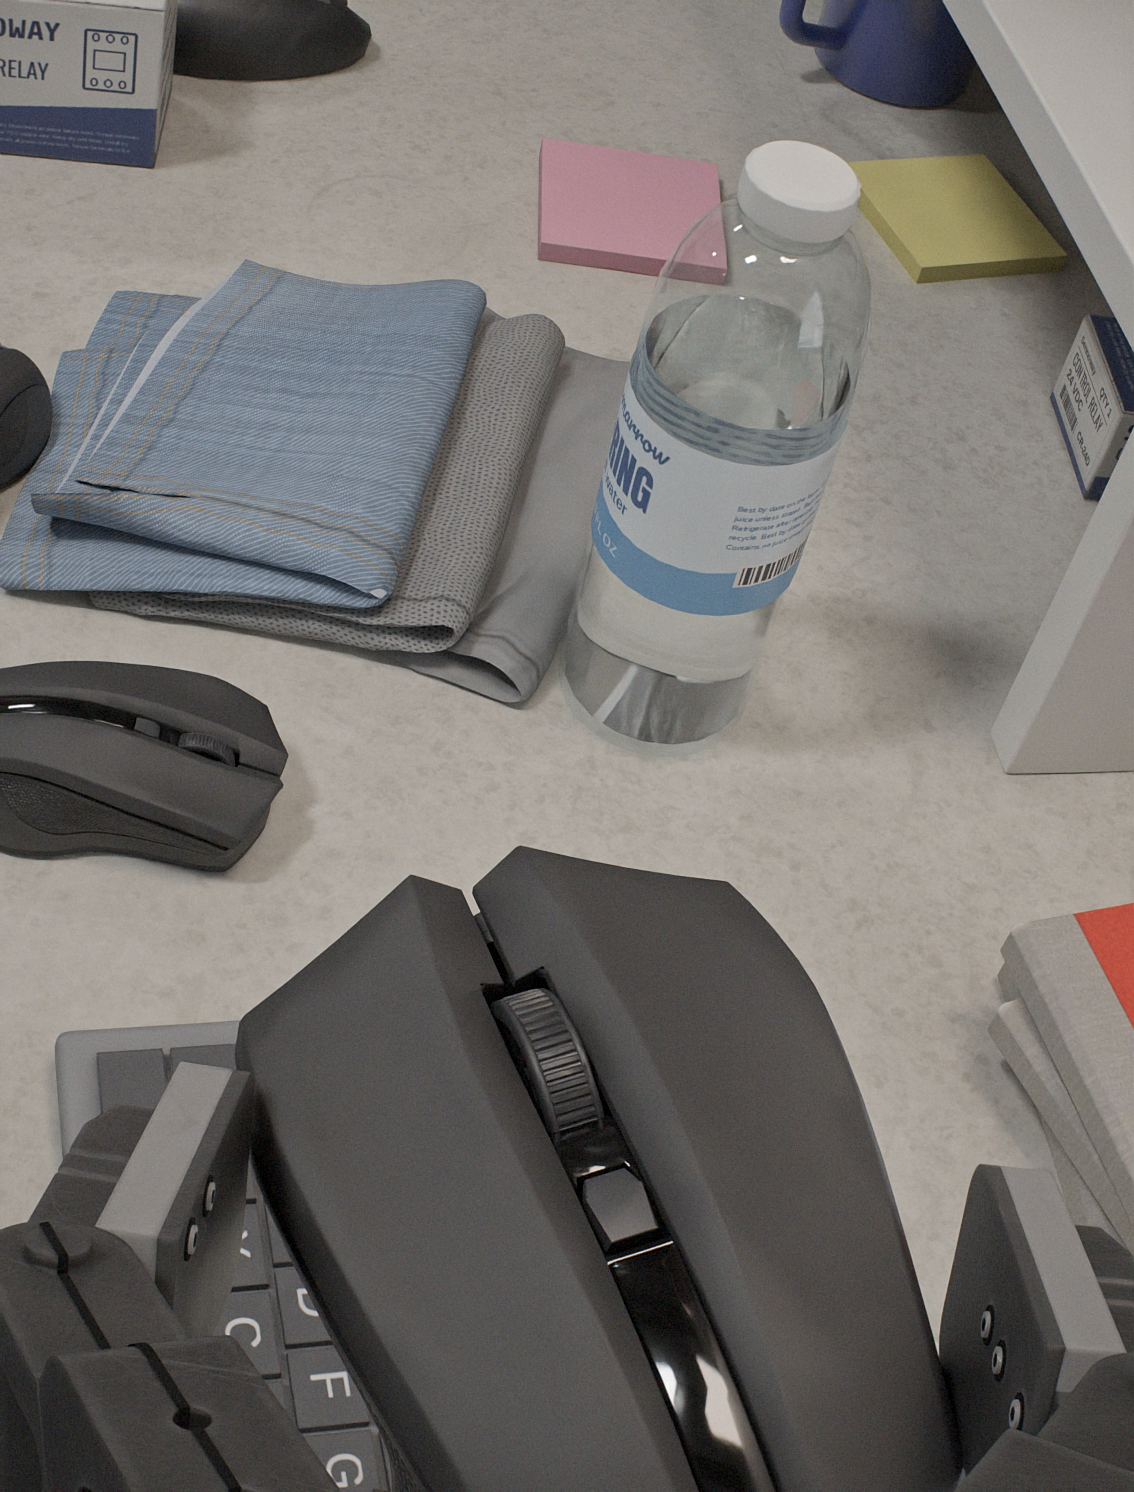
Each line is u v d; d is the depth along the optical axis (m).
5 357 0.705
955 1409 0.189
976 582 0.767
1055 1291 0.171
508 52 0.947
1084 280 0.911
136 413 0.725
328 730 0.667
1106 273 0.597
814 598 0.746
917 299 0.876
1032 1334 0.166
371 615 0.677
